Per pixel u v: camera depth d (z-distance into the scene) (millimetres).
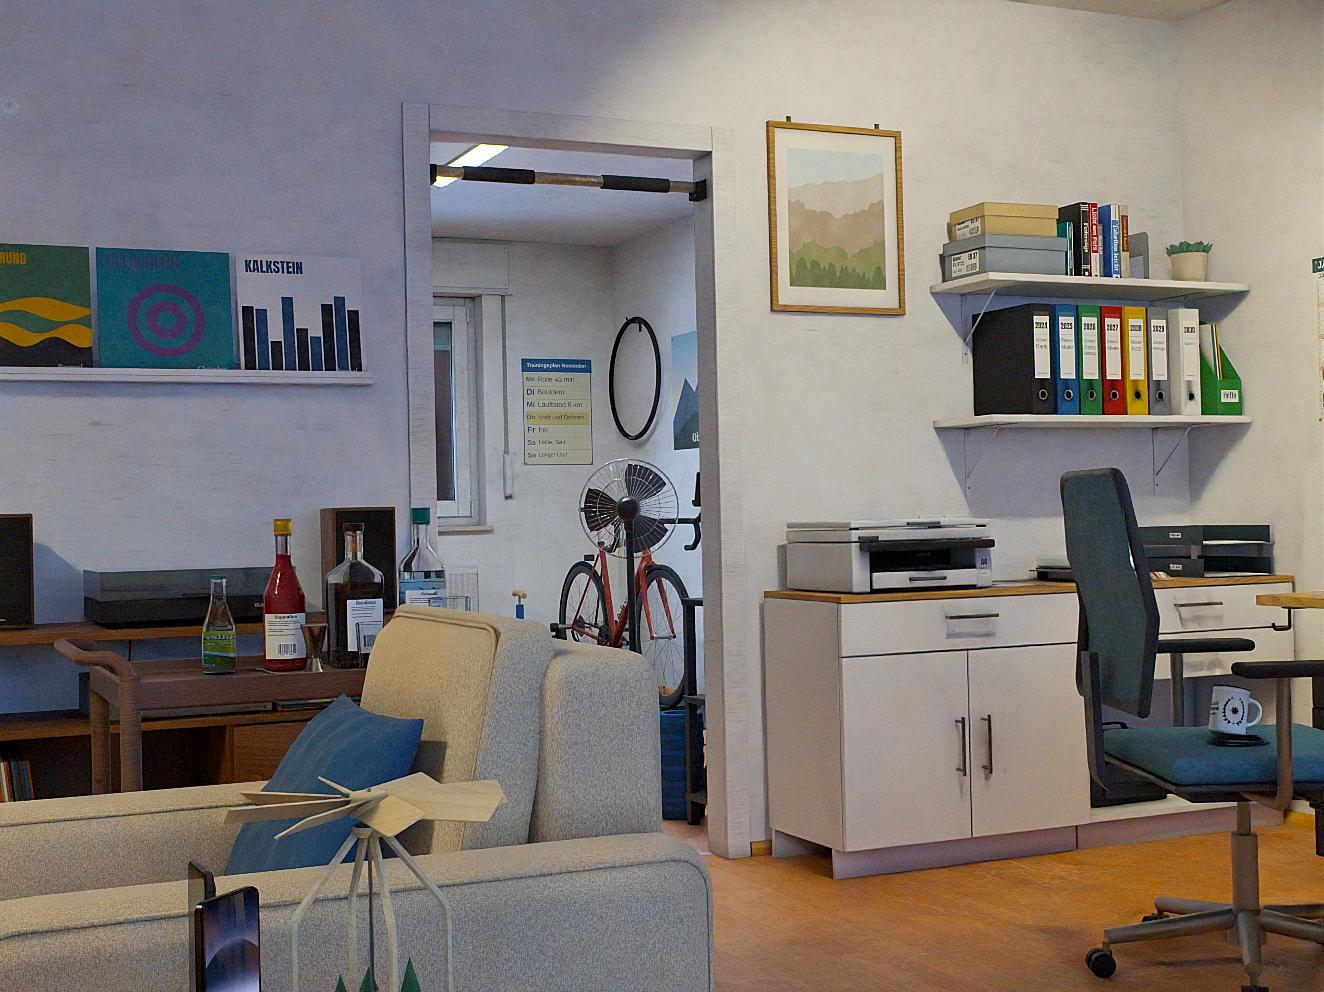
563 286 9606
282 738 3767
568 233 9263
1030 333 4849
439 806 1405
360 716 2070
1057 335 4882
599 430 9677
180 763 4074
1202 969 3509
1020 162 5206
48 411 4041
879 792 4431
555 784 1933
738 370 4777
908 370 5025
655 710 1984
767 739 4771
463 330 9466
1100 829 4793
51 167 4056
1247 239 5200
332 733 2050
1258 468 5173
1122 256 5097
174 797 2276
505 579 9428
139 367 4081
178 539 4157
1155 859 4607
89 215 4089
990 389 5028
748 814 4760
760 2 4849
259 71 4263
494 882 1775
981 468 5123
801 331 4880
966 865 4585
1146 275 5166
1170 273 5435
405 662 2128
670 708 7937
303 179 4302
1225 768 3253
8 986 1569
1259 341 5161
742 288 4806
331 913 1698
